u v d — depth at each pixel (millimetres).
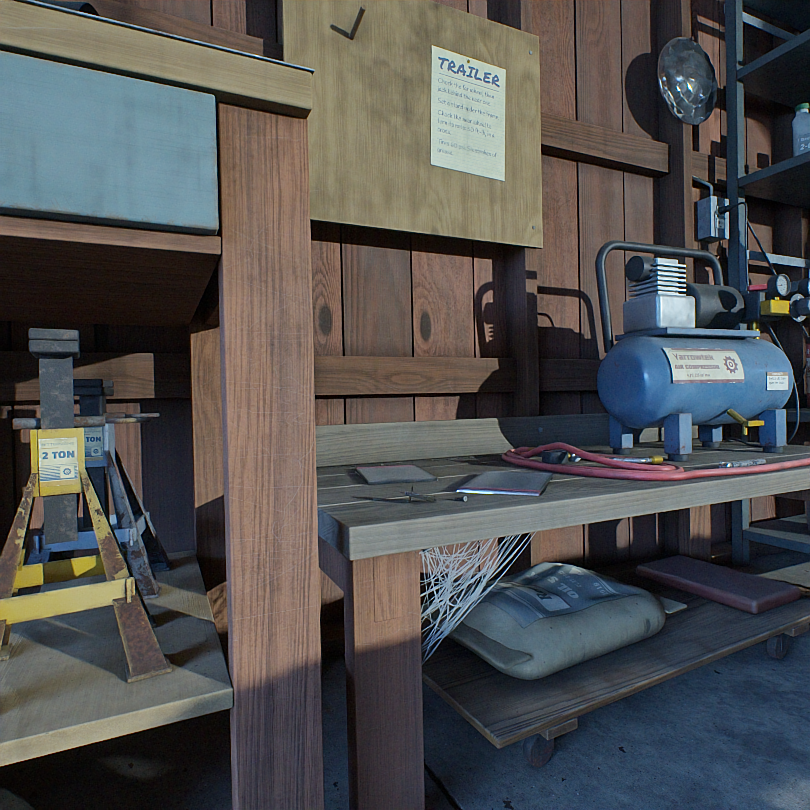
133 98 480
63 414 579
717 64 1854
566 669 924
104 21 468
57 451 568
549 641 885
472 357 1439
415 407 1367
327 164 1160
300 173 561
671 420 1128
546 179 1544
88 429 814
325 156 1158
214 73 506
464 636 925
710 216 1639
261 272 544
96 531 571
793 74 1680
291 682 559
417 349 1369
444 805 743
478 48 1321
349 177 1181
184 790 783
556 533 1564
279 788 554
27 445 1018
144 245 501
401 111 1234
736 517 1736
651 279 1195
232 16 1175
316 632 570
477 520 676
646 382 1112
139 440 1099
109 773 822
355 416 1299
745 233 1586
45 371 571
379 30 1210
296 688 561
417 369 1317
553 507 728
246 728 540
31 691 536
